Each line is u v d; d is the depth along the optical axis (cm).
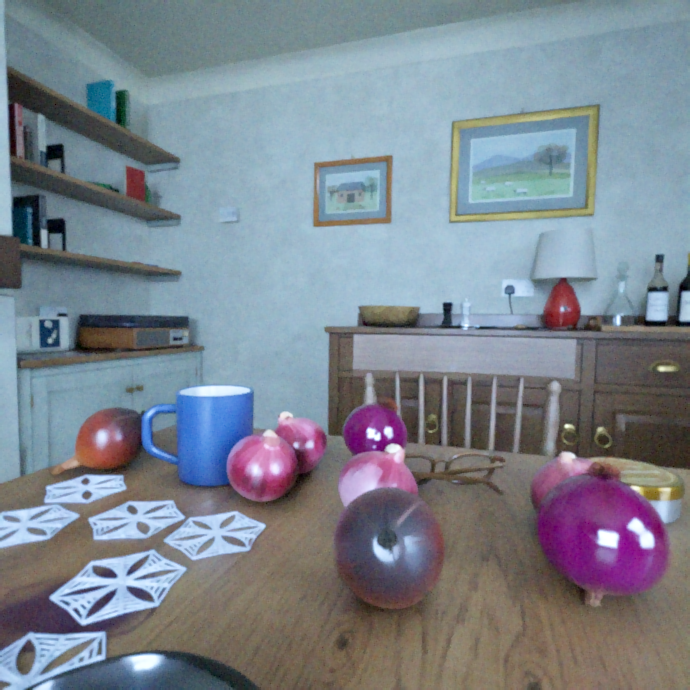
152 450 47.0
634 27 199.0
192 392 51.6
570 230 183.2
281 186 254.7
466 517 40.1
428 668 22.6
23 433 169.4
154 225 277.6
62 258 204.7
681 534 37.5
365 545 25.1
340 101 241.5
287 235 255.4
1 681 21.5
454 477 43.9
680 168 197.3
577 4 197.7
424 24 213.4
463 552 34.0
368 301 243.5
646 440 167.0
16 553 33.0
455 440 187.9
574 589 29.5
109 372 207.7
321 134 245.8
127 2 201.2
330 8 203.3
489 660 23.2
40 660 22.7
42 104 199.3
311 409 257.4
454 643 24.4
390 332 191.3
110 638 24.4
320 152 246.6
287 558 32.8
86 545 34.3
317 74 243.8
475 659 23.3
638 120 201.0
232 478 41.3
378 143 236.7
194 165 271.0
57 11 207.9
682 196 197.7
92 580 29.5
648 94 199.3
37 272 213.9
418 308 206.3
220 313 271.7
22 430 169.0
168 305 282.7
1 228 157.0
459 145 223.3
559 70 209.2
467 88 221.8
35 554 32.9
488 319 221.5
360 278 244.0
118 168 258.6
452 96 224.2
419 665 22.8
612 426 170.0
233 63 248.2
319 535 36.4
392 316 200.3
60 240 224.9
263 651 23.6
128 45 233.2
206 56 242.0
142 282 279.8
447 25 213.5
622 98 202.3
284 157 253.1
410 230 234.4
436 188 229.2
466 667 22.7
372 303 242.9
